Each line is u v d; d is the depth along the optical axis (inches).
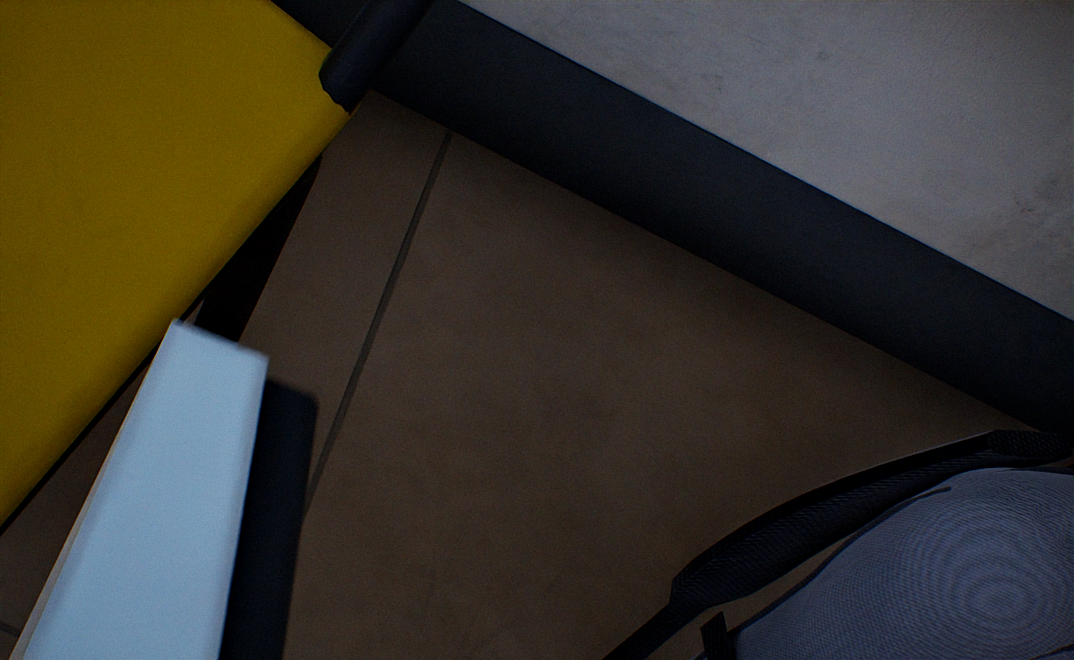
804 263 62.74
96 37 37.32
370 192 60.75
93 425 35.97
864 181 60.07
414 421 58.47
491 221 61.71
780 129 59.49
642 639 53.14
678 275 63.12
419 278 60.21
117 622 2.77
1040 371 63.49
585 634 57.73
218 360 3.27
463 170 62.05
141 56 37.46
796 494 61.58
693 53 58.35
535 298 61.21
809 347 63.67
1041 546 43.47
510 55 59.90
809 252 62.38
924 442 63.72
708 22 57.49
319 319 58.70
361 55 38.14
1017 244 60.34
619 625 58.16
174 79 37.51
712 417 61.64
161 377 3.18
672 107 59.88
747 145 60.19
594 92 60.10
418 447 58.21
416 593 56.57
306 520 56.34
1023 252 60.49
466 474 58.37
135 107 37.05
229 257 36.98
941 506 44.19
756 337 63.19
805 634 46.52
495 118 61.70
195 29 38.03
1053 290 61.22
